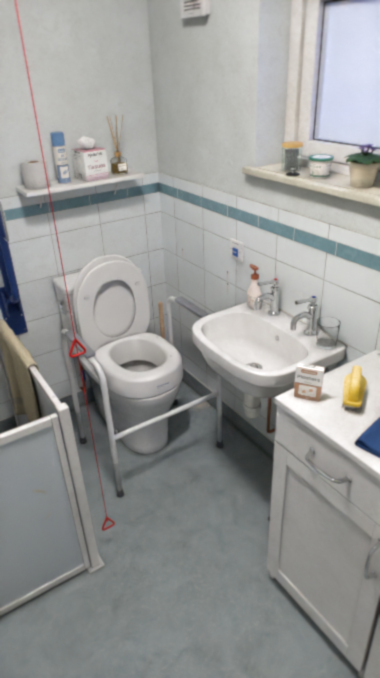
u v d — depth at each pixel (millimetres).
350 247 1597
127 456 2439
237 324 2014
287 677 1554
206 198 2194
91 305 2275
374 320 1606
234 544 1980
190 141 2182
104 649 1649
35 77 2021
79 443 2535
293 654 1612
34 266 2332
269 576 1854
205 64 1940
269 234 1913
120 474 2336
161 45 2147
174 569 1894
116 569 1904
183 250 2506
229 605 1763
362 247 1558
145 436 2370
